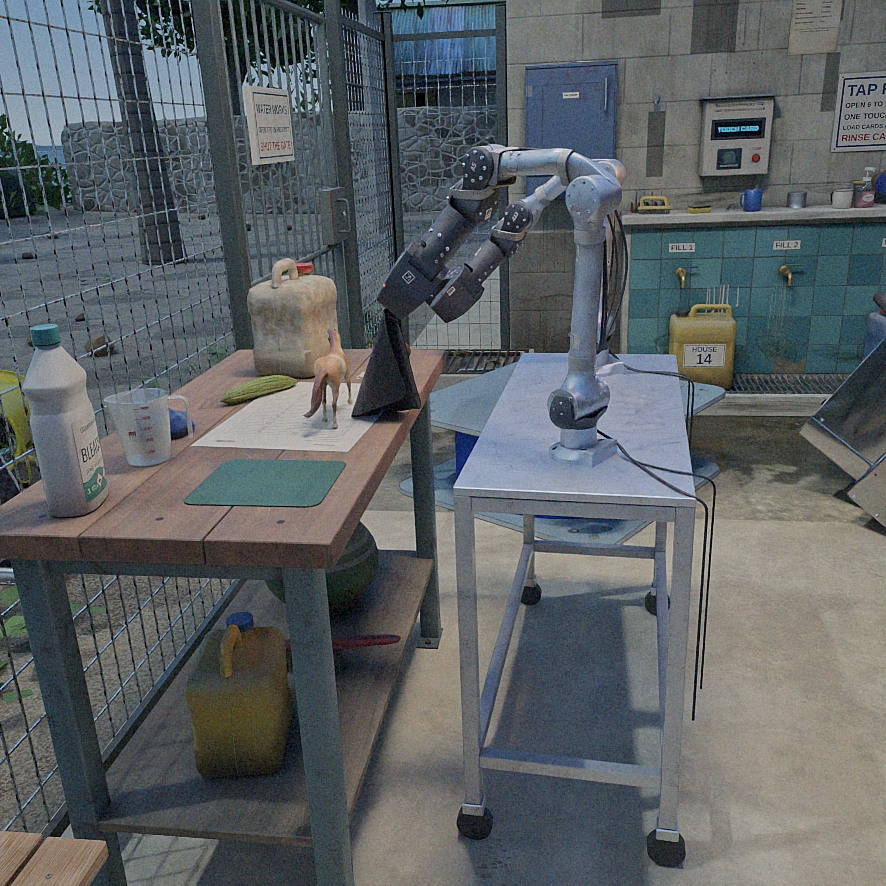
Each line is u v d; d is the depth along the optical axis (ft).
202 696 4.835
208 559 3.935
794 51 13.166
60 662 4.420
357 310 12.089
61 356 4.054
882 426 9.394
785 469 11.262
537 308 15.056
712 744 6.369
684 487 4.624
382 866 5.431
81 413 4.133
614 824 5.681
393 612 6.705
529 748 6.397
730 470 11.301
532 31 13.583
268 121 8.862
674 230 13.649
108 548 3.990
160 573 4.205
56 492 4.141
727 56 13.320
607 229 6.402
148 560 3.982
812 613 7.989
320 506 4.200
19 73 4.988
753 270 13.688
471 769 5.391
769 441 12.256
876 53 13.035
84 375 4.188
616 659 7.414
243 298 7.932
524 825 5.700
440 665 7.428
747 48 13.246
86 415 4.179
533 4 13.453
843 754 6.227
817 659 7.314
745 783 5.988
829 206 13.545
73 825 4.797
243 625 5.172
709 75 13.443
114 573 4.243
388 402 5.325
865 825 5.609
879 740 6.354
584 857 5.437
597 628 7.879
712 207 14.088
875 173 13.586
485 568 9.035
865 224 13.233
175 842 5.690
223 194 7.628
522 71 13.798
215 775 5.026
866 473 9.245
